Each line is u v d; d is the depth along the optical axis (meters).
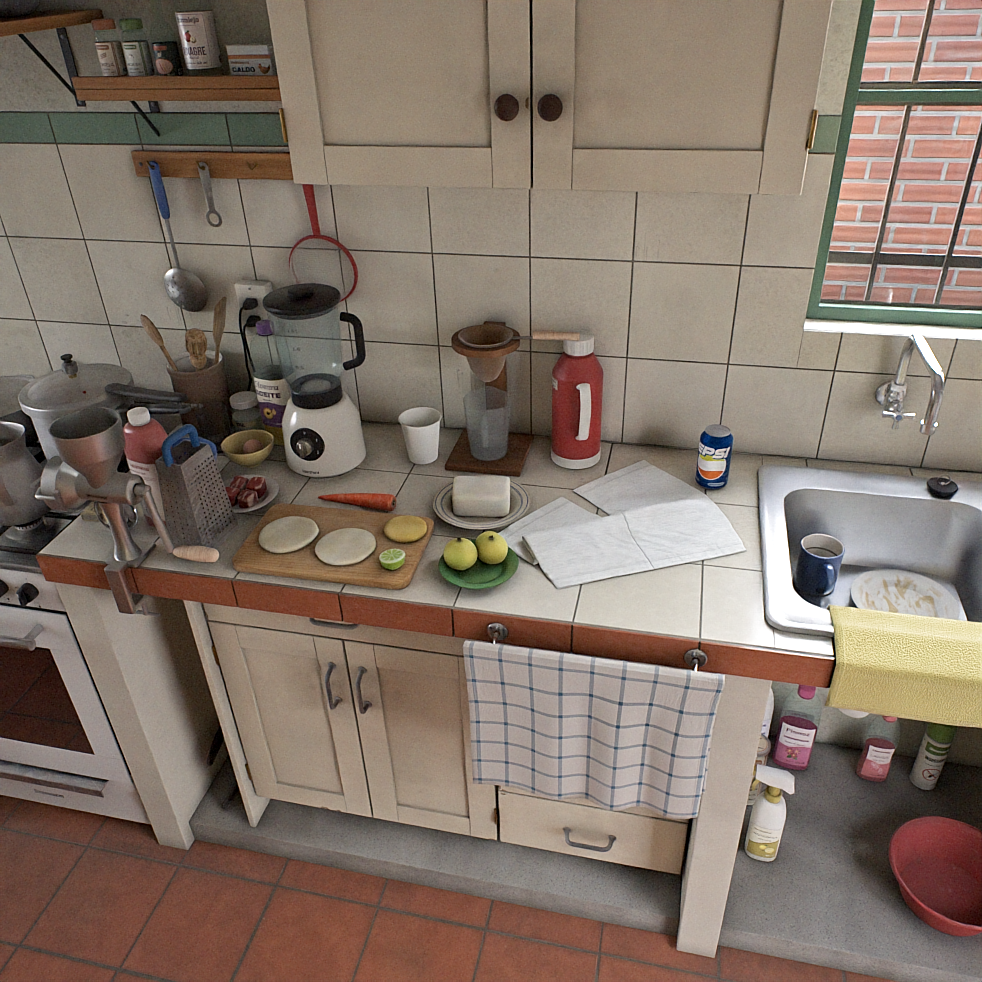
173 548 1.521
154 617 1.835
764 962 1.800
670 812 1.475
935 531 1.657
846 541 1.711
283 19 1.261
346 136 1.340
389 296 1.790
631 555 1.513
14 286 1.997
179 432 1.480
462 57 1.240
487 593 1.445
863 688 1.295
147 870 2.029
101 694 1.801
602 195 1.580
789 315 1.621
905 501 1.643
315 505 1.688
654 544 1.537
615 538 1.551
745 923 1.800
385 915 1.915
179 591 1.541
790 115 1.178
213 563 1.541
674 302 1.658
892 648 1.288
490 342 1.725
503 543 1.483
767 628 1.349
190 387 1.870
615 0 1.157
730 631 1.347
